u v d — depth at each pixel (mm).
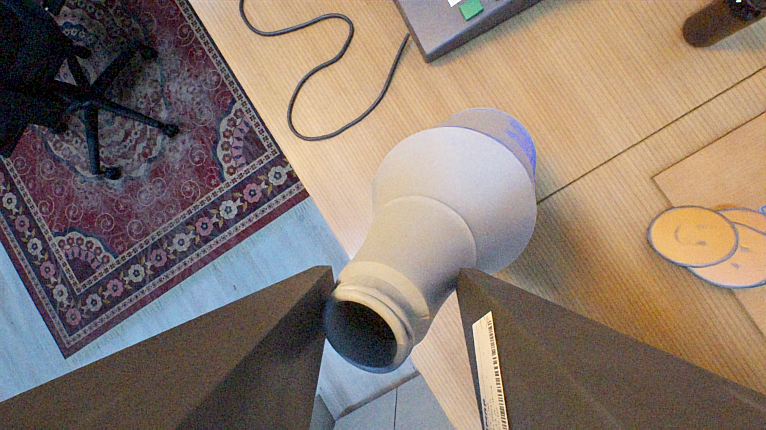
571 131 306
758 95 283
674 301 296
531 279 313
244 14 349
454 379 326
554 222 309
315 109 341
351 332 94
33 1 878
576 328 52
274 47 347
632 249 300
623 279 301
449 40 293
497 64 314
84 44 1405
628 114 298
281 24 345
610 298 303
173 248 1361
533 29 309
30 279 1468
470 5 280
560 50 306
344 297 80
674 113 293
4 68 771
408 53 326
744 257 257
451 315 325
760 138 280
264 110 350
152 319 1388
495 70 315
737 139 282
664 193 291
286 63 345
